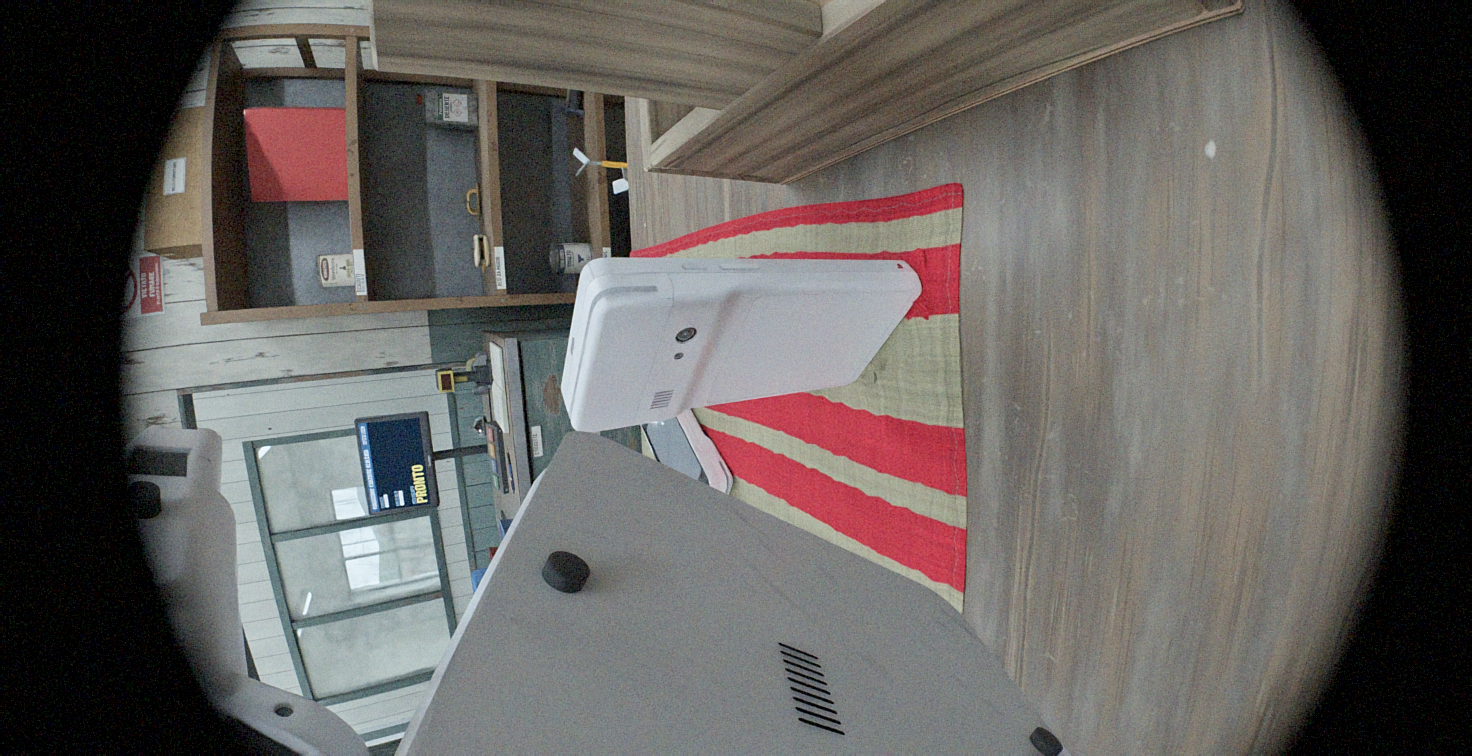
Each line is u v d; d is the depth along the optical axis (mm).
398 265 1895
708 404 273
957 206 256
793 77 204
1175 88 173
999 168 236
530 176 2107
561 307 2234
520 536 54
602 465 80
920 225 275
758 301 226
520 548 53
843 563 95
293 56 1625
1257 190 157
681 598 60
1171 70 173
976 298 254
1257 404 164
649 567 62
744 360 256
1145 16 159
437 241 1957
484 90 1674
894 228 290
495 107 1669
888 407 307
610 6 147
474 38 154
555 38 161
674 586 61
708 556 72
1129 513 204
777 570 79
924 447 288
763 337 248
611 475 78
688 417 507
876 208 299
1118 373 203
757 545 83
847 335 278
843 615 77
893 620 84
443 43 154
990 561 261
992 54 190
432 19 141
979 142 243
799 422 380
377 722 3074
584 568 53
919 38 177
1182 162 175
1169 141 178
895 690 65
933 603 100
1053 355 225
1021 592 248
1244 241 163
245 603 2650
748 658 56
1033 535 241
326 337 1799
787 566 82
